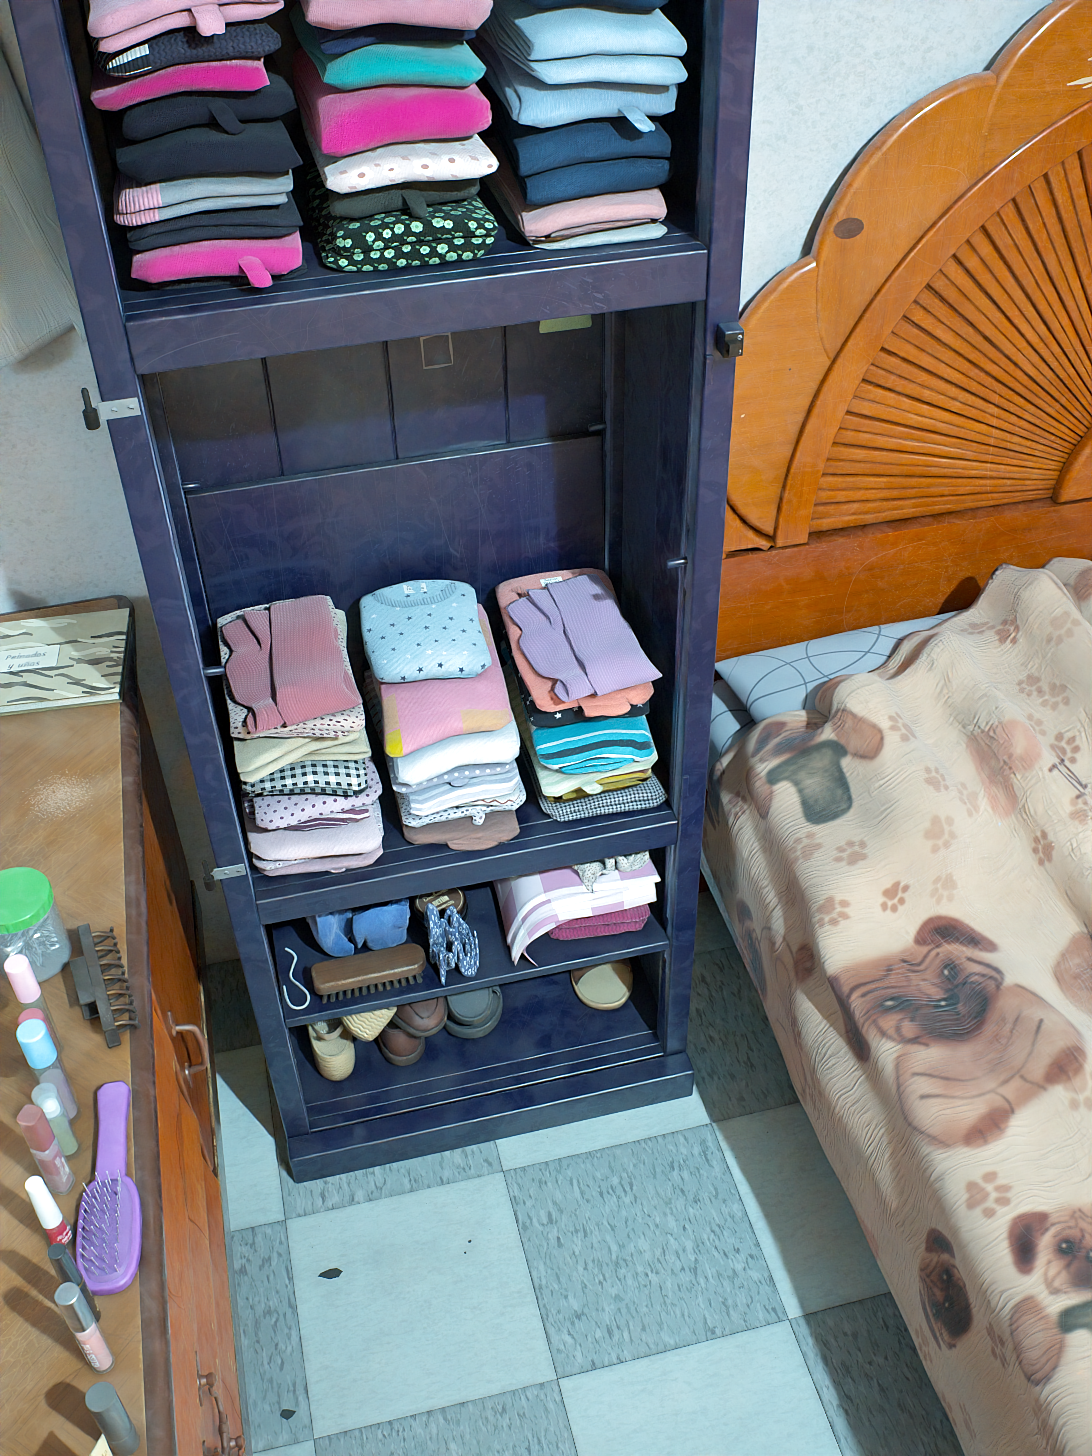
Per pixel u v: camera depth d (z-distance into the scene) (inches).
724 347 49.44
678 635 60.26
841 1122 60.99
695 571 56.52
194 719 55.18
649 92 45.97
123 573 67.66
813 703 69.38
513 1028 79.16
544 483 67.49
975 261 66.27
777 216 64.02
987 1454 51.58
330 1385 66.07
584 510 68.88
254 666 60.57
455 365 63.25
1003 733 63.50
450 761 62.06
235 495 64.05
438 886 64.65
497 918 72.97
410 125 44.22
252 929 63.41
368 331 46.80
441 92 44.24
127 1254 39.93
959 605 79.18
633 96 45.77
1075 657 66.82
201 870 81.24
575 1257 70.88
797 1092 67.88
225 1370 55.62
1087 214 66.04
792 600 75.95
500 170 51.83
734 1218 72.30
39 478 63.48
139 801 55.97
